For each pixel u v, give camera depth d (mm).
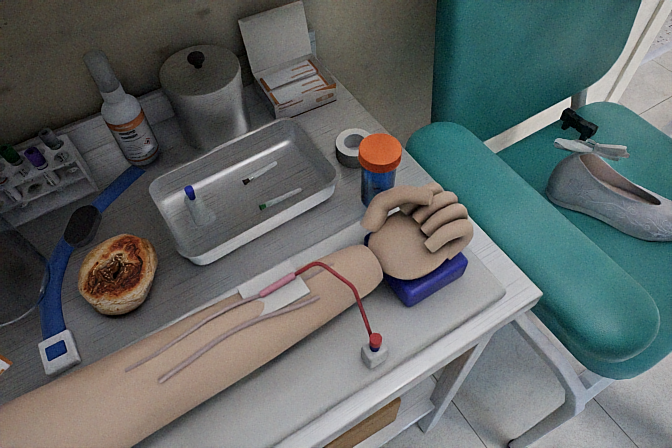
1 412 384
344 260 472
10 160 600
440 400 939
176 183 640
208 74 623
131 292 540
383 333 517
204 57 622
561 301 554
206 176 661
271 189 652
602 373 789
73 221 619
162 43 661
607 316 537
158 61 677
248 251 600
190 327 424
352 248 486
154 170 680
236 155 667
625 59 1490
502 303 551
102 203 648
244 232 569
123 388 393
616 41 964
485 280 548
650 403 1207
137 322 552
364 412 490
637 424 1181
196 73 625
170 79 623
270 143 688
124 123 618
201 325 423
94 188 655
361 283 469
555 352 829
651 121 1745
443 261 503
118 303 535
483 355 1288
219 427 469
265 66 738
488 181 647
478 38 756
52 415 378
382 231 510
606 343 527
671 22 2064
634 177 950
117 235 620
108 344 538
